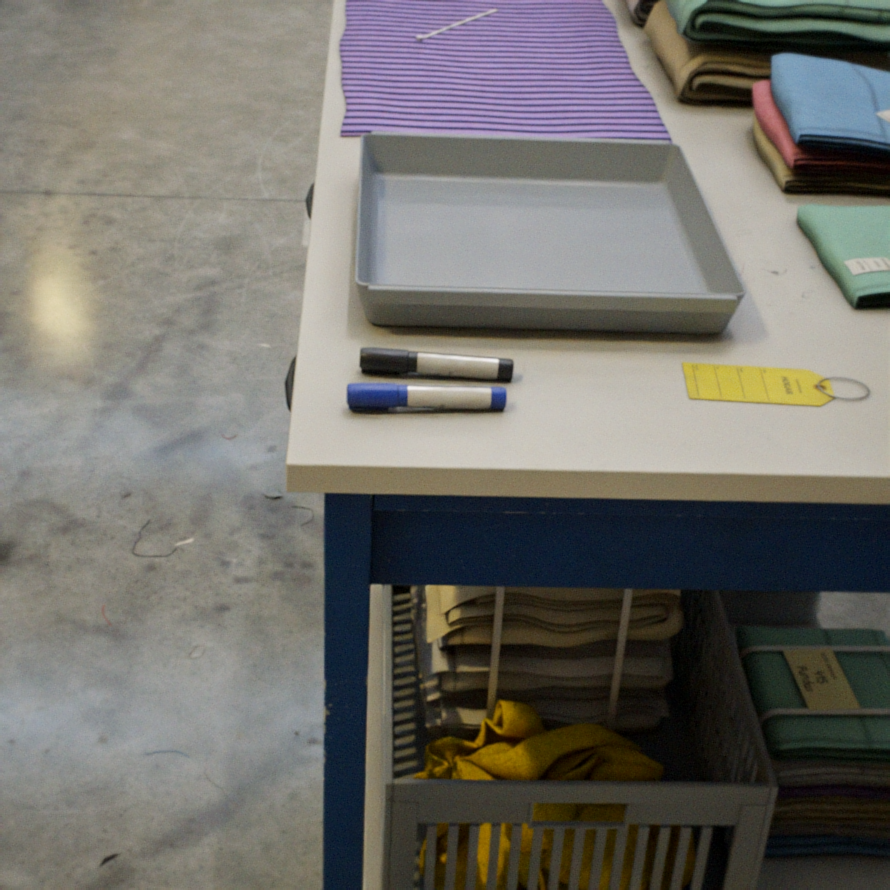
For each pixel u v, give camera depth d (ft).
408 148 5.552
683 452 4.072
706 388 4.368
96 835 6.720
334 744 4.589
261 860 6.643
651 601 5.883
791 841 5.727
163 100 14.744
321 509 8.955
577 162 5.598
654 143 5.590
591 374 4.413
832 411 4.299
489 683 5.926
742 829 5.152
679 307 4.521
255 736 7.300
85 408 9.796
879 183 5.670
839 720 5.585
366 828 5.776
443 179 5.579
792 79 5.826
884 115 5.681
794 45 6.358
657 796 5.054
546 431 4.130
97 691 7.516
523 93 6.453
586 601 5.855
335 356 4.430
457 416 4.174
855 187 5.671
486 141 5.558
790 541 4.392
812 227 5.259
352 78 6.499
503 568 4.406
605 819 5.340
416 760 6.043
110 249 11.836
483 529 4.329
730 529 4.361
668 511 4.183
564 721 6.101
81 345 10.504
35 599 8.107
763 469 4.019
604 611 5.855
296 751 7.227
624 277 4.951
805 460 4.068
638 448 4.078
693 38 6.336
